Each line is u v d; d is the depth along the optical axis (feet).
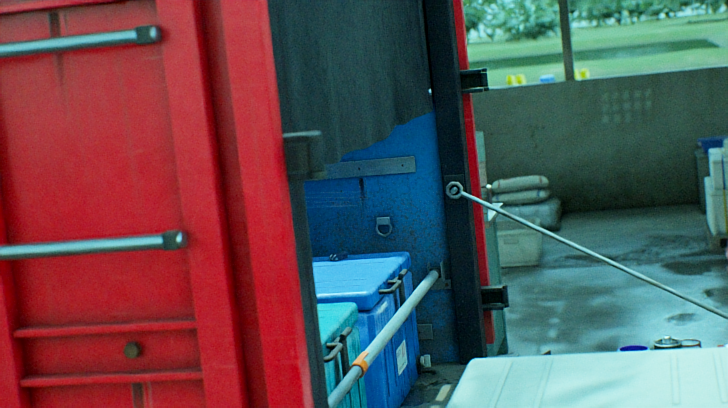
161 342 6.910
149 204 6.810
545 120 37.611
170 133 6.727
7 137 6.931
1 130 6.933
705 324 23.285
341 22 9.325
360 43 9.860
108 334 6.971
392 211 13.213
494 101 37.854
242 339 6.806
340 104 9.124
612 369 7.916
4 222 6.979
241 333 6.788
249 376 6.828
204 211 6.591
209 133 6.543
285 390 6.637
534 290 27.704
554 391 7.585
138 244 6.595
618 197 37.482
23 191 6.957
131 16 6.680
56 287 6.997
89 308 6.973
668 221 34.577
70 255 6.717
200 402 6.911
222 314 6.651
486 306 13.405
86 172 6.861
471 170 13.353
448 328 13.264
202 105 6.511
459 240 12.984
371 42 10.214
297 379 6.614
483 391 7.740
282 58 6.901
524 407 7.337
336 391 8.989
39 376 7.043
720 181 29.771
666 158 37.025
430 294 13.253
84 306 6.977
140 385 6.972
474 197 12.815
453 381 12.590
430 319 13.291
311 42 8.453
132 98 6.744
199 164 6.560
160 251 6.835
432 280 12.668
